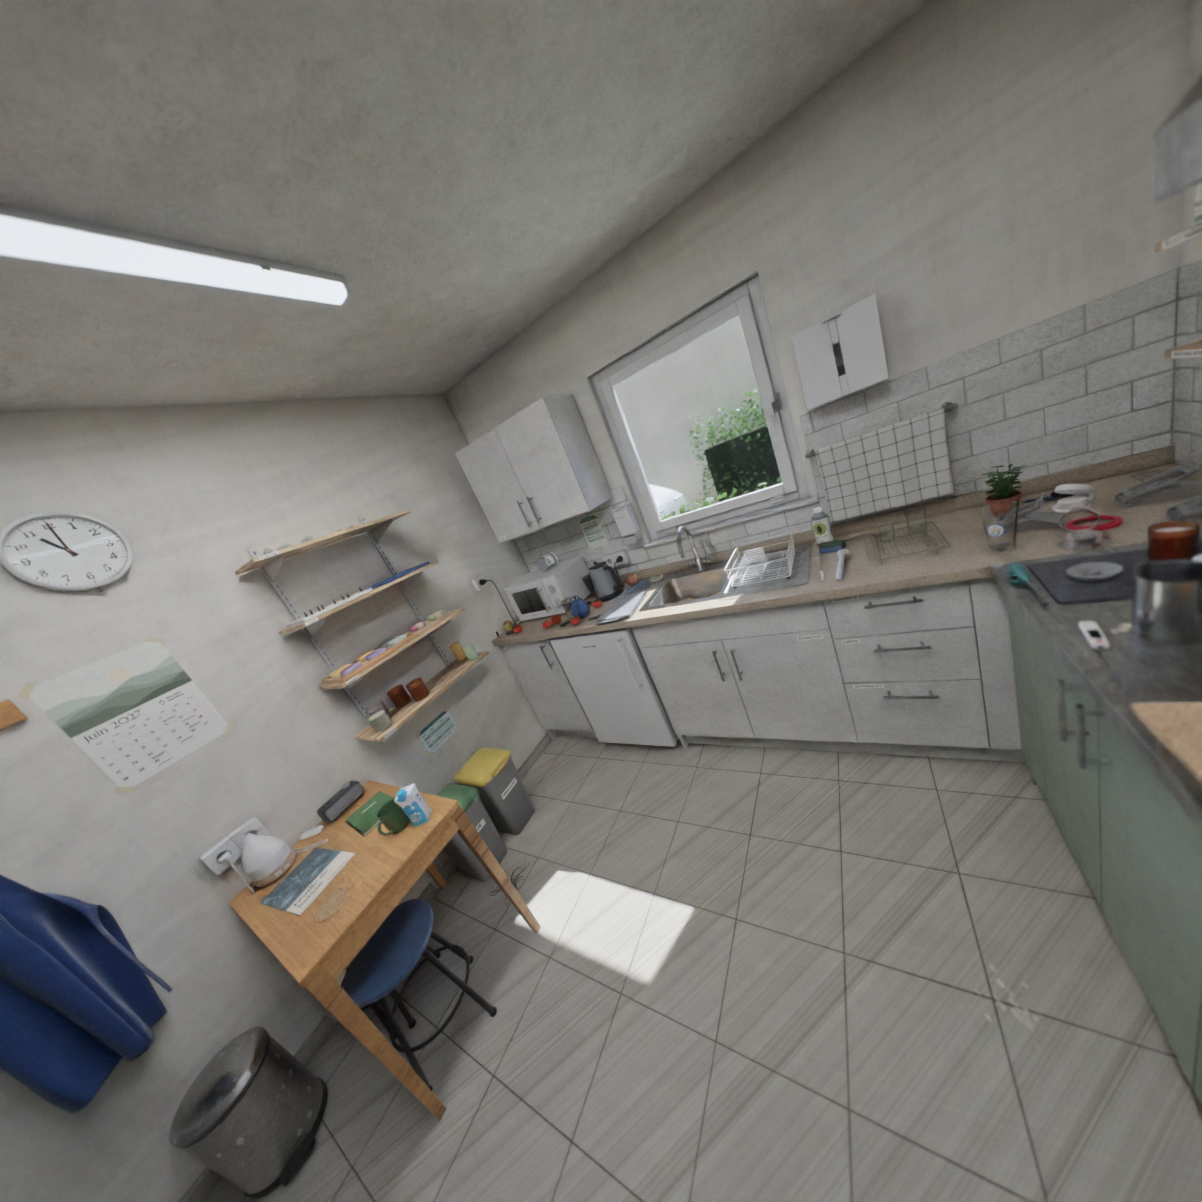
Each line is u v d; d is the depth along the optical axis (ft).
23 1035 3.346
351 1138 4.113
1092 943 3.371
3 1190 3.311
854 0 3.441
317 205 3.220
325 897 4.069
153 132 2.356
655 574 8.062
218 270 3.216
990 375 4.699
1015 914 3.710
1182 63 3.372
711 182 5.068
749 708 6.205
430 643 7.279
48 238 2.511
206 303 3.697
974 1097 2.926
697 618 5.896
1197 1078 2.375
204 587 4.935
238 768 4.908
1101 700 2.347
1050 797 3.913
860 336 4.778
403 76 2.605
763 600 5.186
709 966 4.255
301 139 2.714
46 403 4.074
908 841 4.594
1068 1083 2.832
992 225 4.208
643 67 3.234
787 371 5.590
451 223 3.991
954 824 4.570
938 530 4.843
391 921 4.626
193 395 4.958
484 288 5.330
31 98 2.028
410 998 5.180
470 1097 4.041
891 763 5.541
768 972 4.022
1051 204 3.982
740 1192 2.946
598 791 7.254
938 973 3.560
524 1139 3.625
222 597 5.056
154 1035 3.835
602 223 5.022
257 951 4.772
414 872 4.164
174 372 4.415
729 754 6.840
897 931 3.923
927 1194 2.666
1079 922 3.509
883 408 5.284
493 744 8.026
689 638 6.128
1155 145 1.877
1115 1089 2.743
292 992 4.963
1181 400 4.089
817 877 4.622
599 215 4.843
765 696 5.965
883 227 4.568
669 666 6.574
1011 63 3.736
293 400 6.109
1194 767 1.842
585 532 8.448
